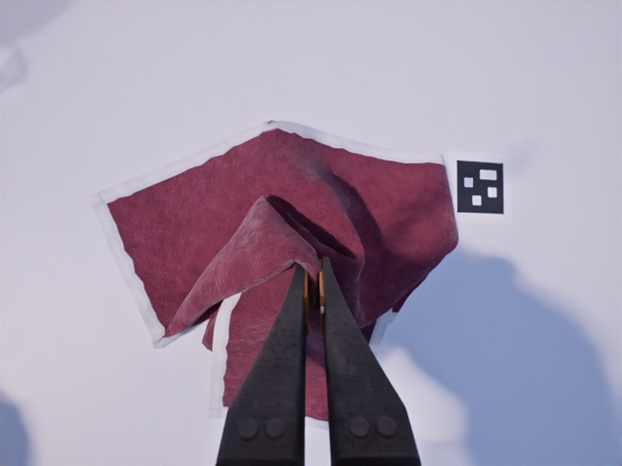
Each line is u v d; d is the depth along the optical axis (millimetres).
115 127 186
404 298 203
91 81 185
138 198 184
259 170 177
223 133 197
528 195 231
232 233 183
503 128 230
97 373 179
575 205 237
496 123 229
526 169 231
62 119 182
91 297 180
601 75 247
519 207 229
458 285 218
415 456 69
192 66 195
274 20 205
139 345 183
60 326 177
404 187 206
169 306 184
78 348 178
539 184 233
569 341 231
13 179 176
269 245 141
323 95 209
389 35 218
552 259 232
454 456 212
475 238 222
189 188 186
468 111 226
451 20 227
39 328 175
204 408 187
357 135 211
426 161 207
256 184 179
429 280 215
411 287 203
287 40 206
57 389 175
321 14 211
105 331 181
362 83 213
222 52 199
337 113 210
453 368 215
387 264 193
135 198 184
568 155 238
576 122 241
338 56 212
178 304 185
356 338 99
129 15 191
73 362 177
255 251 144
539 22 239
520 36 236
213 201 183
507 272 225
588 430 230
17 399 172
